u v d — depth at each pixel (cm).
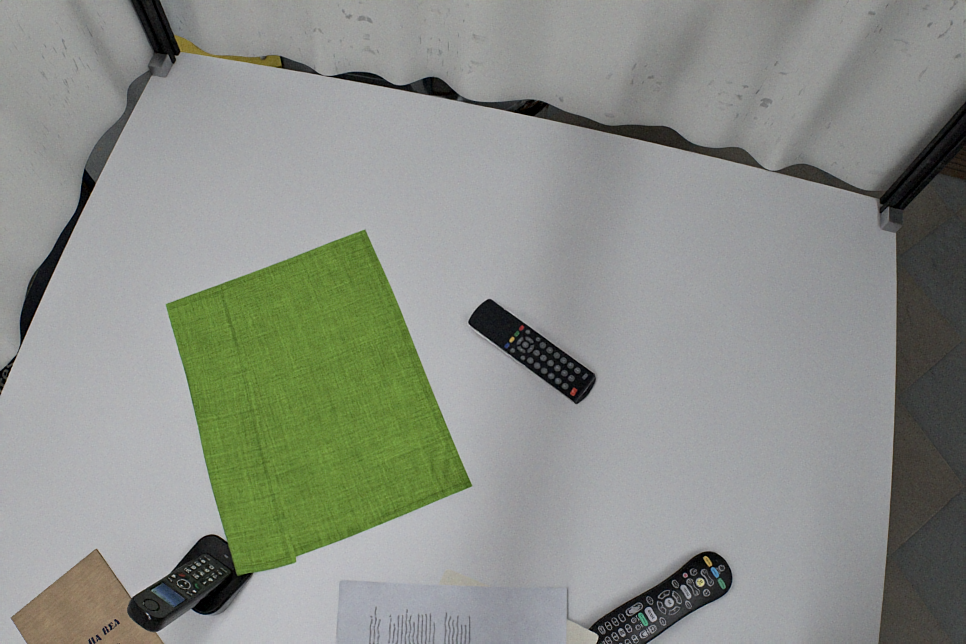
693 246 115.3
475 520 98.2
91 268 109.5
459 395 104.7
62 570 92.4
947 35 90.1
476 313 107.9
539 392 105.3
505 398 104.8
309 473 99.4
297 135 120.1
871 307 112.7
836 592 95.9
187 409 102.0
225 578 90.3
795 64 103.0
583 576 95.9
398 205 115.8
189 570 87.6
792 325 111.0
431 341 107.6
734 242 116.0
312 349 106.2
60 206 109.2
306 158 118.4
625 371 107.1
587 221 116.2
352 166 118.2
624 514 99.2
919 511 188.9
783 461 102.8
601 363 107.4
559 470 101.2
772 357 108.8
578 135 122.3
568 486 100.4
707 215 117.6
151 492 97.3
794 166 229.7
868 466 102.9
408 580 94.8
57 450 98.6
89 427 100.2
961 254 220.7
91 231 112.0
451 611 93.4
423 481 99.7
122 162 117.0
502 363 106.8
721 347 109.1
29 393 101.5
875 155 113.4
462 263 112.5
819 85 102.4
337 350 106.3
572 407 104.7
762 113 114.2
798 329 110.7
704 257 114.7
